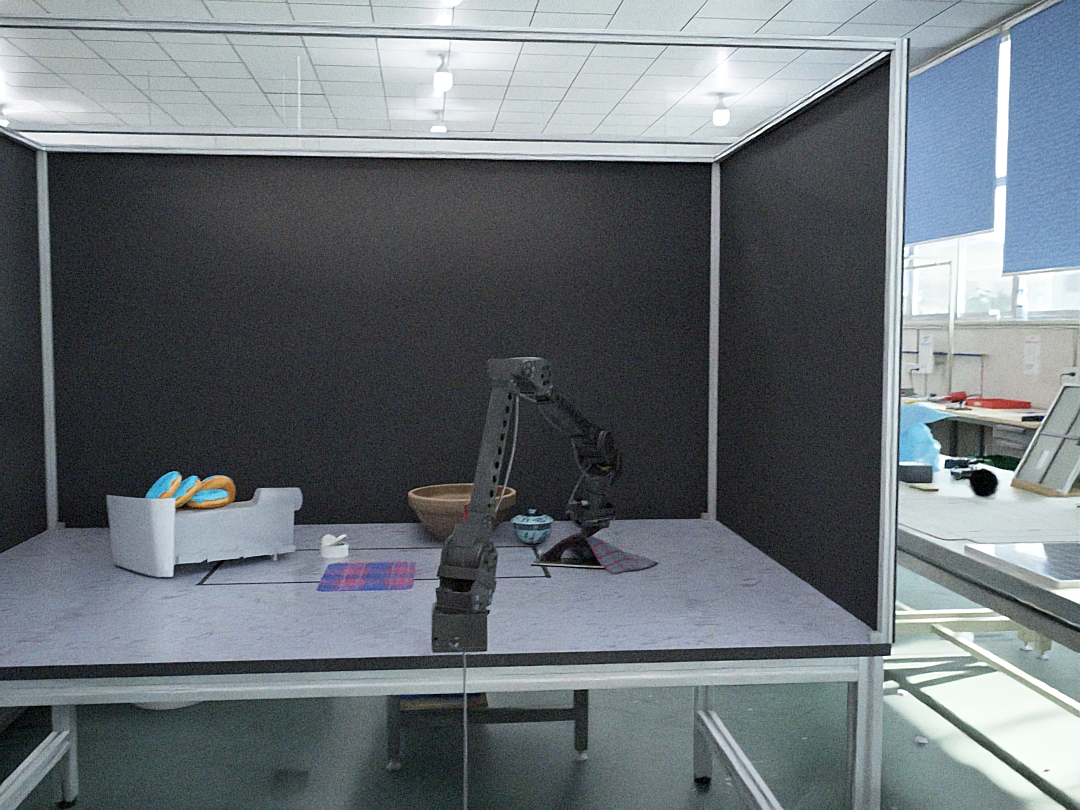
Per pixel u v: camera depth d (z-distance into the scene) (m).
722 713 3.698
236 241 2.948
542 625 1.994
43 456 2.905
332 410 3.004
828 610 2.105
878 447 1.941
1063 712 3.714
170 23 1.705
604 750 3.371
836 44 1.803
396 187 2.978
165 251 2.932
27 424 2.795
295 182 2.952
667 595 2.222
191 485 2.436
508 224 3.014
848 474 2.085
